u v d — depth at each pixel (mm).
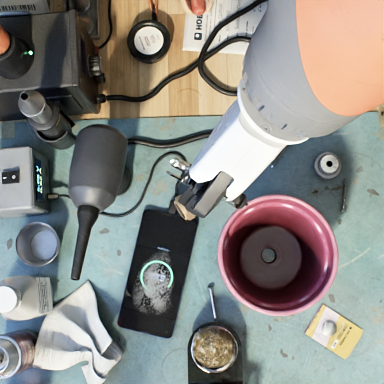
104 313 920
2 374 805
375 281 911
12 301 788
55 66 818
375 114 940
